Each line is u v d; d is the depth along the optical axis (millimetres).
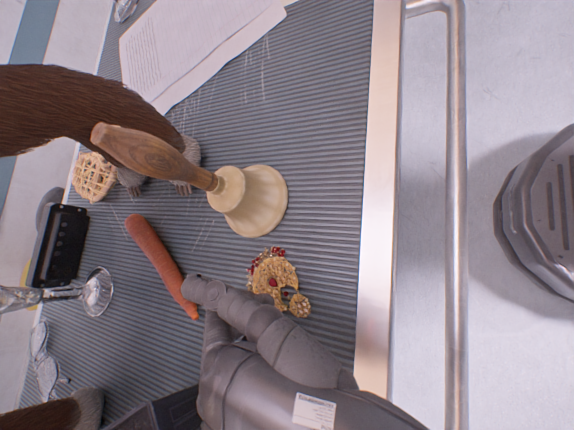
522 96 876
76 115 200
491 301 816
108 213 394
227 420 103
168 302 303
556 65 849
